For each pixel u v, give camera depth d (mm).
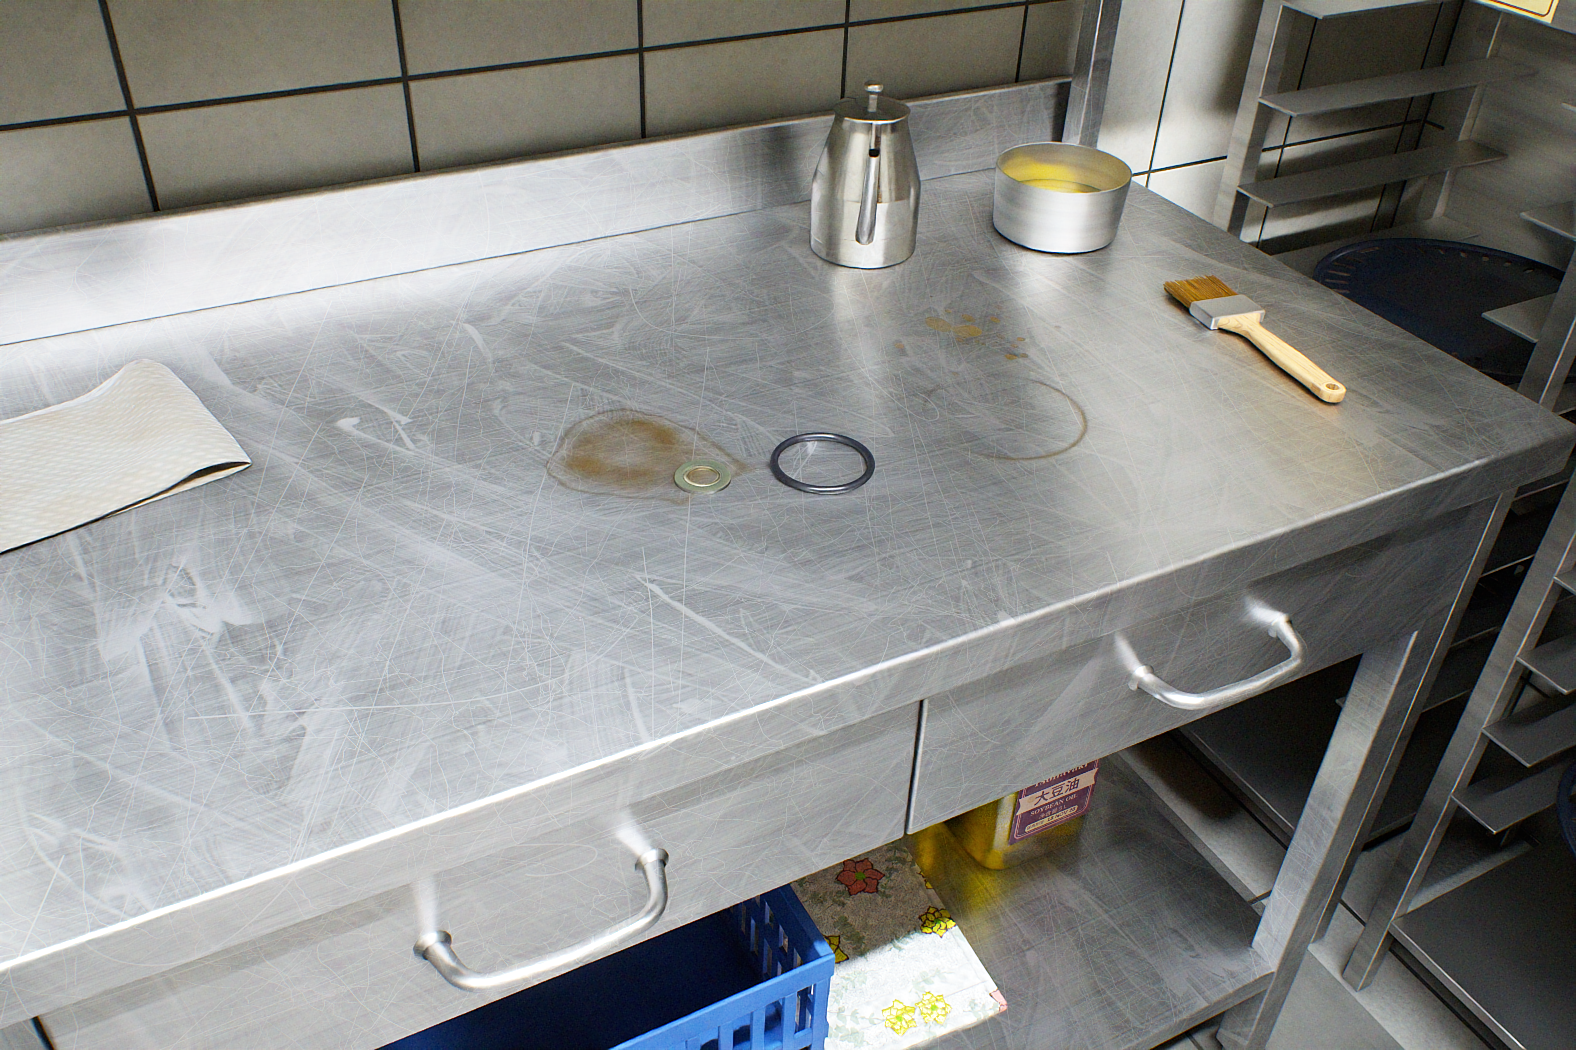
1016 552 836
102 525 827
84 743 681
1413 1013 1558
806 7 1185
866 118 1093
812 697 733
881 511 867
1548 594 1223
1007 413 969
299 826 643
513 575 801
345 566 803
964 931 1389
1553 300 1228
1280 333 1083
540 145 1139
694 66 1165
